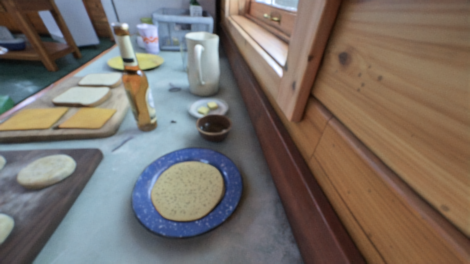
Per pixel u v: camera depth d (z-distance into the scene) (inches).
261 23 27.33
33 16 154.20
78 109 18.76
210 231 10.16
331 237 7.47
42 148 15.28
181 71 31.13
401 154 5.38
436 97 4.58
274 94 13.00
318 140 9.35
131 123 18.75
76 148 14.49
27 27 97.85
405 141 5.26
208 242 10.44
